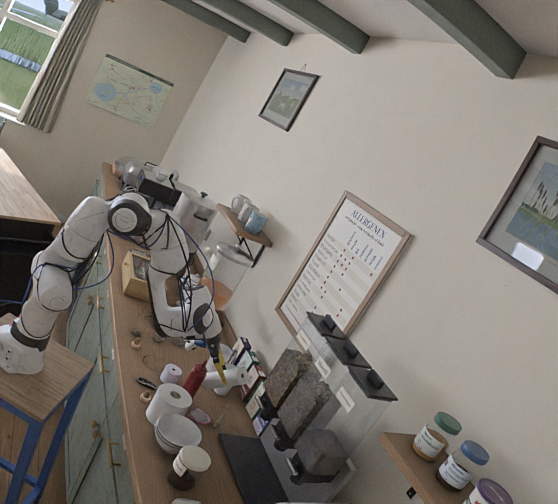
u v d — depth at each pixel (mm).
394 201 1654
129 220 1237
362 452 1360
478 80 1483
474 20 1218
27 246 2363
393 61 1947
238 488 1357
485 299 1204
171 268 1354
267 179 2569
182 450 1253
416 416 1251
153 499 1166
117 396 1616
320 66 2520
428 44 1777
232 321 2344
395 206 1640
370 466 1312
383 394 1148
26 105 4032
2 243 2245
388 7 1644
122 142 4614
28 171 4389
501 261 1201
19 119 4072
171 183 3255
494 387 1085
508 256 1167
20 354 1334
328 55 2486
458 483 936
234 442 1555
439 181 1498
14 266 2421
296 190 2264
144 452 1322
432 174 1536
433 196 1500
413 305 1416
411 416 1265
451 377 1205
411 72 1814
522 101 1298
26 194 2584
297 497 1367
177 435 1425
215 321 1532
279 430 1357
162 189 3027
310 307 1830
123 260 2512
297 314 1886
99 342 2068
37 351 1373
